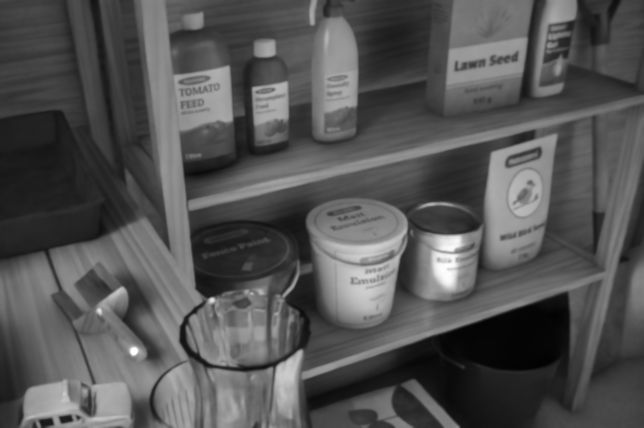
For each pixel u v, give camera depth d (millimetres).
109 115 1282
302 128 1270
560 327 1625
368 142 1196
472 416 1631
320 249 1324
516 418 1602
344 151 1167
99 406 567
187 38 1019
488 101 1296
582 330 1636
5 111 1206
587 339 1628
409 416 1487
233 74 1344
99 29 1168
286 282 1258
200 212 1450
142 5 889
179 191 1027
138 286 767
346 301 1362
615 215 1471
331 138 1190
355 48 1137
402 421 1471
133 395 615
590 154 1845
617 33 1693
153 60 926
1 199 974
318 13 1358
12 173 1052
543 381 1548
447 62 1230
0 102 1196
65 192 983
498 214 1487
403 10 1430
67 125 1071
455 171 1681
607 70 1619
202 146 1094
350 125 1193
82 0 1144
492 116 1272
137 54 1253
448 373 1632
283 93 1131
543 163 1505
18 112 1216
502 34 1240
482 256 1546
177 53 1019
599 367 1853
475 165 1699
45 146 1141
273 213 1524
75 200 958
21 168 1067
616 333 1842
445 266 1419
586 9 1566
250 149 1170
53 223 827
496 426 1619
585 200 1919
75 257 830
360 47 1428
